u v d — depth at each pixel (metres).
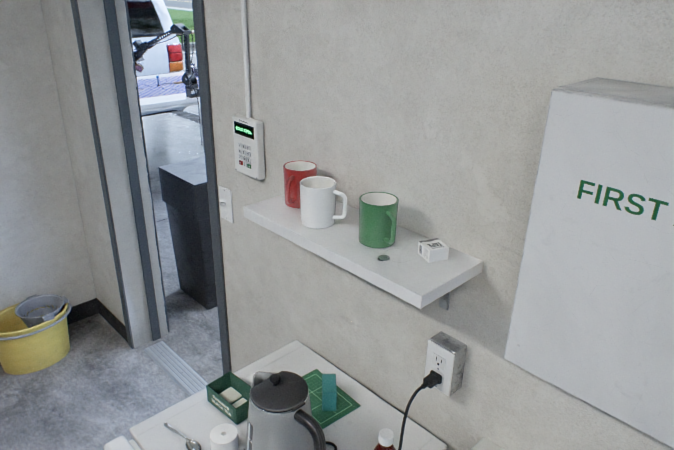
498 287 1.089
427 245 1.085
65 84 2.575
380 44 1.138
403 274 1.035
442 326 1.229
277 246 1.631
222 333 2.045
